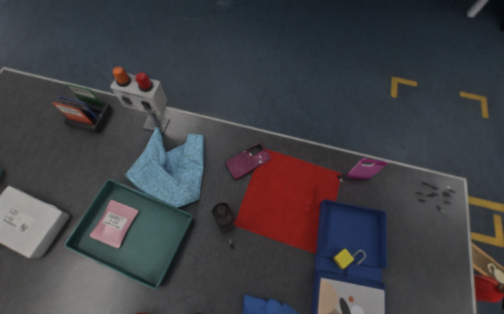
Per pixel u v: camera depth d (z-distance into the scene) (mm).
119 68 768
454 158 1960
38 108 1027
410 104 2137
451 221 910
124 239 846
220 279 814
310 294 807
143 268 815
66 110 916
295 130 2006
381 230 877
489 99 2185
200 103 2070
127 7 2452
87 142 978
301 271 831
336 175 960
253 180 942
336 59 2295
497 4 2652
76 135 987
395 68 2279
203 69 2201
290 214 899
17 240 791
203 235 863
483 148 2002
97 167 941
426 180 966
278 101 2103
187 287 803
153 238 850
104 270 813
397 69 2275
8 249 826
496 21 2554
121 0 2485
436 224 904
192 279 812
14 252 824
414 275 838
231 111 2051
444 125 2070
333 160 984
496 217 1796
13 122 999
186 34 2347
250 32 2384
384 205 924
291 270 831
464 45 2414
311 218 897
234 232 871
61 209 880
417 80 2236
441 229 898
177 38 2325
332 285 784
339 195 933
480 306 1580
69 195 899
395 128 2044
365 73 2246
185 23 2399
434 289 825
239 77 2182
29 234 798
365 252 854
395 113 2098
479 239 1734
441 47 2395
